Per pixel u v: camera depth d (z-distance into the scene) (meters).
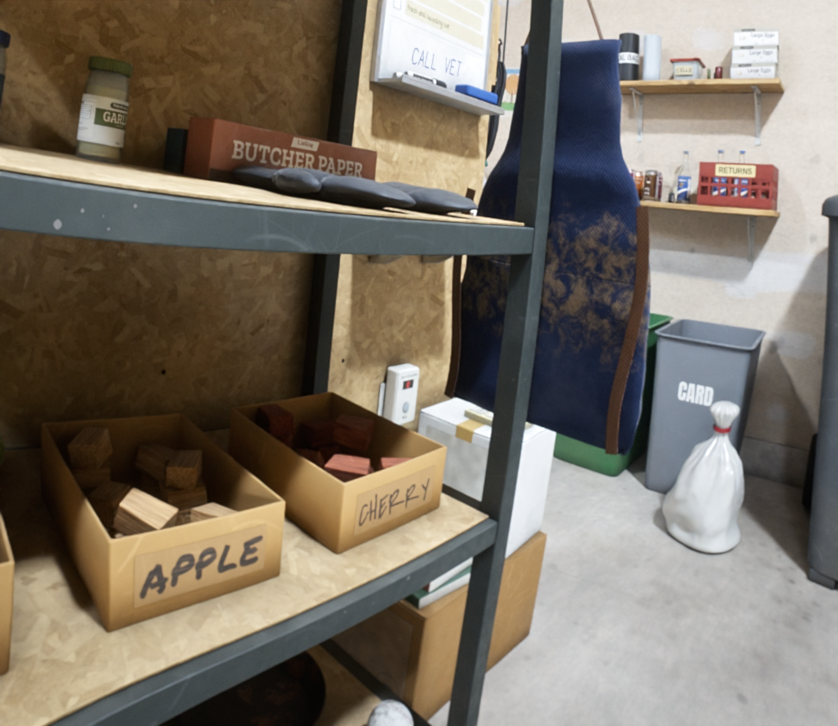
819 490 1.353
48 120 0.744
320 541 0.623
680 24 2.627
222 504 0.629
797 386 1.991
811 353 1.979
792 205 2.145
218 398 0.933
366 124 1.195
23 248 0.711
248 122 0.992
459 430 1.176
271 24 1.027
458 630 0.965
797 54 2.214
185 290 0.897
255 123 1.002
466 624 0.718
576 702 0.954
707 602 1.259
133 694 0.357
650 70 2.559
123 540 0.424
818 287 2.010
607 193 0.768
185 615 0.451
